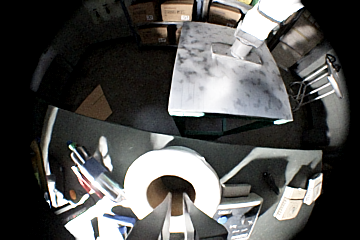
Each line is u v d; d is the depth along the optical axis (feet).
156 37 3.705
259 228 0.585
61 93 3.433
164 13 2.496
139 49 4.319
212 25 1.118
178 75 0.856
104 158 0.727
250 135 3.660
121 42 4.737
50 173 0.534
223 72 0.888
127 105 3.744
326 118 2.654
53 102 2.941
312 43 4.063
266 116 0.805
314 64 2.930
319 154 0.796
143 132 0.804
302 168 0.753
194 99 0.807
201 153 0.786
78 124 0.779
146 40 3.857
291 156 0.792
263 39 0.518
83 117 0.802
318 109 3.251
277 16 0.226
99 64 4.285
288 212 0.521
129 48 4.558
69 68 3.531
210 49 0.961
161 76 4.097
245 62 0.940
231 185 0.688
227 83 0.859
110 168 0.711
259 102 0.834
